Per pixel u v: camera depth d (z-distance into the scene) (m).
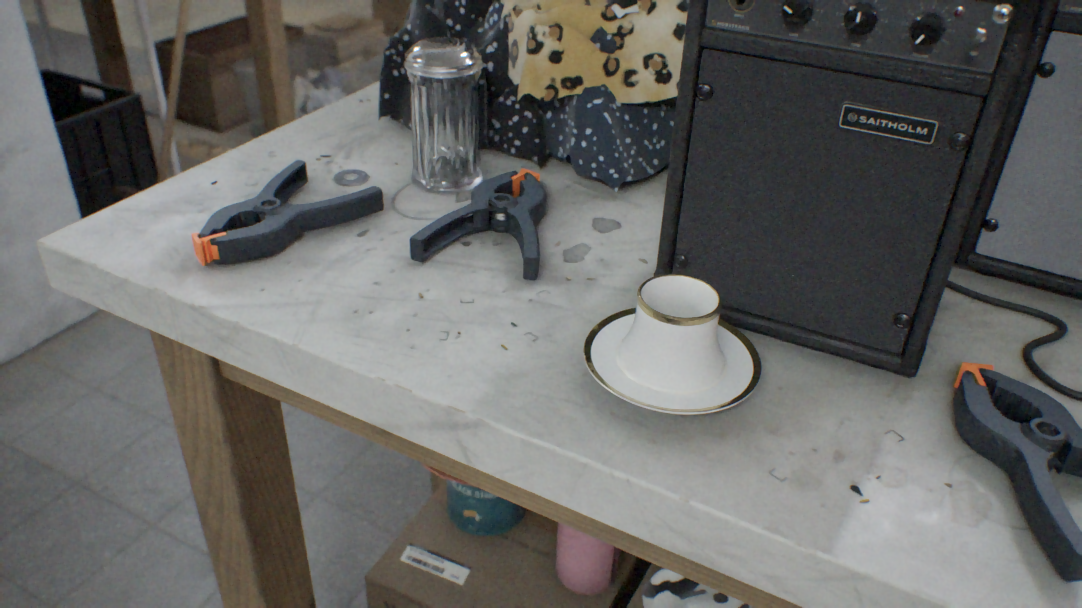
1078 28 0.627
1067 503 0.534
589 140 0.856
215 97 2.891
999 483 0.547
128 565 1.448
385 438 0.749
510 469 0.593
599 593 1.106
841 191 0.577
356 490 1.607
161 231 0.780
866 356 0.623
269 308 0.684
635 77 0.852
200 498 0.955
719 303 0.577
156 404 1.789
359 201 0.791
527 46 0.834
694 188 0.625
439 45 0.803
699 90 0.585
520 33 0.858
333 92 2.878
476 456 0.604
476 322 0.677
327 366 0.638
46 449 1.669
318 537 1.511
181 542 1.492
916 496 0.535
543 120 0.906
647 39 0.848
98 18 2.686
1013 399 0.583
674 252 0.664
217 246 0.720
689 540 0.542
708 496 0.530
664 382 0.582
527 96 0.906
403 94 0.968
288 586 1.043
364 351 0.641
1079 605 0.470
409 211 0.827
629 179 0.861
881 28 0.519
